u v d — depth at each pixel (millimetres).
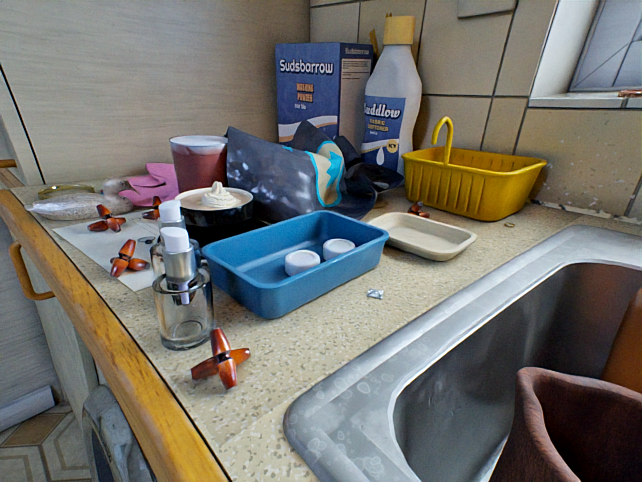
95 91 671
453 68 676
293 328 320
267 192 494
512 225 547
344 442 225
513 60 609
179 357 290
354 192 625
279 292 313
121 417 546
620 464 285
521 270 421
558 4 563
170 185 648
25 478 1210
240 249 398
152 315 337
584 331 477
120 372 279
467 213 565
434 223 505
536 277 408
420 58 715
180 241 273
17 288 1243
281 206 493
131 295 365
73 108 660
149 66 710
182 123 772
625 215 564
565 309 468
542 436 231
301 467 215
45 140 651
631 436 273
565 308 467
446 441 338
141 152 740
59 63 636
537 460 227
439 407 314
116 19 665
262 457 220
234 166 500
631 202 556
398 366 280
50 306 964
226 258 389
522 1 588
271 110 896
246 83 836
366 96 707
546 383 273
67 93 651
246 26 803
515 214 589
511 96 624
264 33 832
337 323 328
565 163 592
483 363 357
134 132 723
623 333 346
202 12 743
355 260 380
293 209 491
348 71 729
